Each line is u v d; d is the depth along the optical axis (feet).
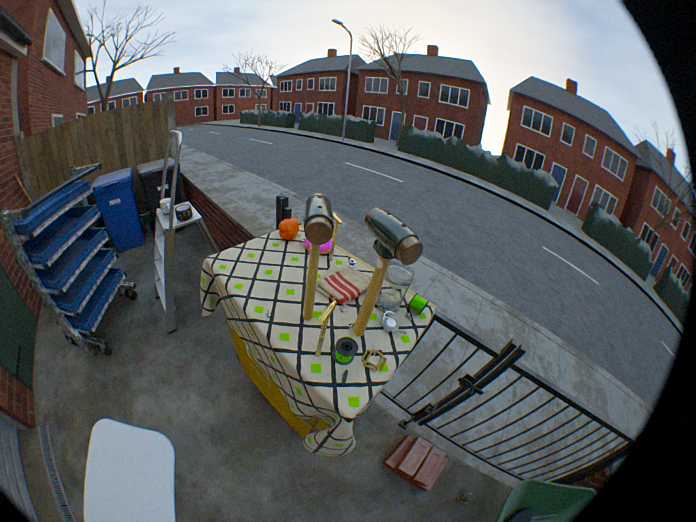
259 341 1.759
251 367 3.001
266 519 1.427
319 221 1.116
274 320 1.735
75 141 5.113
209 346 4.366
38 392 1.733
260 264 2.345
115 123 6.062
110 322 4.274
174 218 4.092
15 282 2.661
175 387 3.360
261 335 1.647
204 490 1.722
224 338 4.609
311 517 1.499
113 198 5.797
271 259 2.429
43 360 2.479
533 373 1.218
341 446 1.164
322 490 1.959
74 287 3.211
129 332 4.199
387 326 1.640
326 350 1.515
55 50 5.369
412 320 1.745
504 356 1.512
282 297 1.962
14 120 2.649
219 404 3.255
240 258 2.409
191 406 3.097
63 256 3.156
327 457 2.514
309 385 1.289
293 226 2.664
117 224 6.274
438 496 1.443
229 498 1.689
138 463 1.730
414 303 1.783
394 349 1.503
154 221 7.331
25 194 3.946
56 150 4.613
